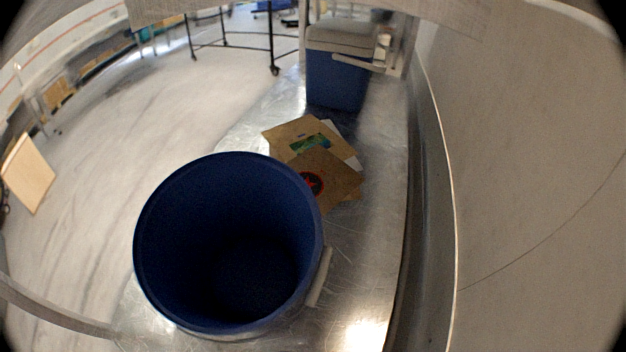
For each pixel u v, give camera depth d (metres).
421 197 0.763
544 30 0.129
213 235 0.462
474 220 0.369
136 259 0.238
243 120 0.835
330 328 0.408
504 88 0.295
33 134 1.550
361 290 0.462
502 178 0.296
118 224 0.750
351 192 0.630
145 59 2.428
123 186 0.885
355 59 0.687
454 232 0.434
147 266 0.251
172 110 1.307
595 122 0.074
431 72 0.894
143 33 3.346
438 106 0.748
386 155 0.732
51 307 0.146
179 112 1.283
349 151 0.731
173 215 0.347
